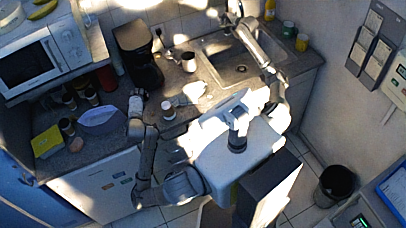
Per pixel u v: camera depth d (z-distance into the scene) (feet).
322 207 6.300
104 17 4.766
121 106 5.019
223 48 6.140
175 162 5.864
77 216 5.880
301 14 5.547
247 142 3.214
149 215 6.628
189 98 4.924
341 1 4.335
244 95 2.834
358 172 5.684
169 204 3.216
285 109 3.740
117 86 5.293
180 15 5.505
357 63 4.415
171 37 5.810
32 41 3.195
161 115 4.829
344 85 5.183
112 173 4.890
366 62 4.186
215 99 4.968
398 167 3.945
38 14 3.231
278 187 2.782
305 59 5.465
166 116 4.637
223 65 6.288
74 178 4.488
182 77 5.360
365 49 4.167
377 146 4.835
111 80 5.058
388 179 3.837
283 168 2.820
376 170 5.065
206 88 5.143
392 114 4.206
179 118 4.764
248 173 2.851
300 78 5.707
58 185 4.422
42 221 5.393
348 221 4.413
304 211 6.400
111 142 4.546
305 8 5.338
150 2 3.963
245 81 5.187
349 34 4.505
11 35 3.157
